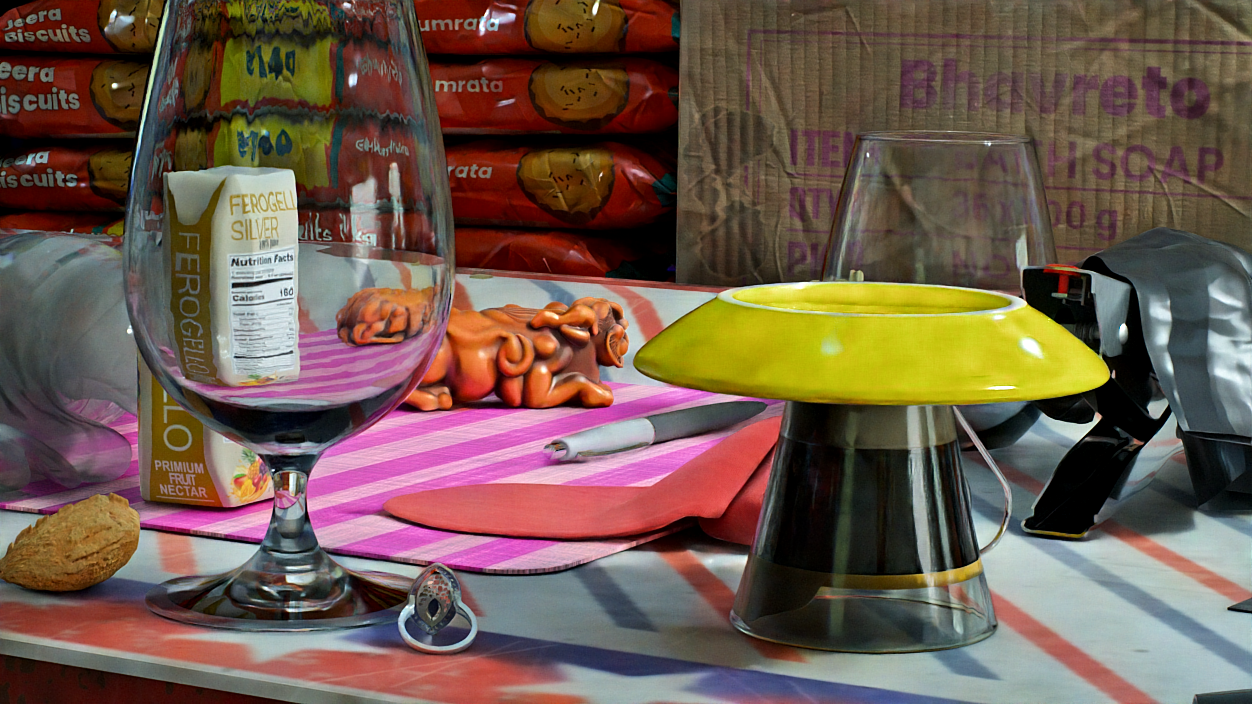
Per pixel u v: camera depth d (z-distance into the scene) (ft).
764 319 2.309
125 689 2.292
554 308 3.651
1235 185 3.806
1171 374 2.833
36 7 5.590
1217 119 3.809
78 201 5.605
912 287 2.516
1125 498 2.911
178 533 2.796
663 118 4.974
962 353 2.257
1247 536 2.864
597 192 5.021
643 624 2.432
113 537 2.519
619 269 5.048
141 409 2.884
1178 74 3.830
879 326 2.272
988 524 2.907
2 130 5.655
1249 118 3.787
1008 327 2.309
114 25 5.496
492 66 5.107
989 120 3.974
